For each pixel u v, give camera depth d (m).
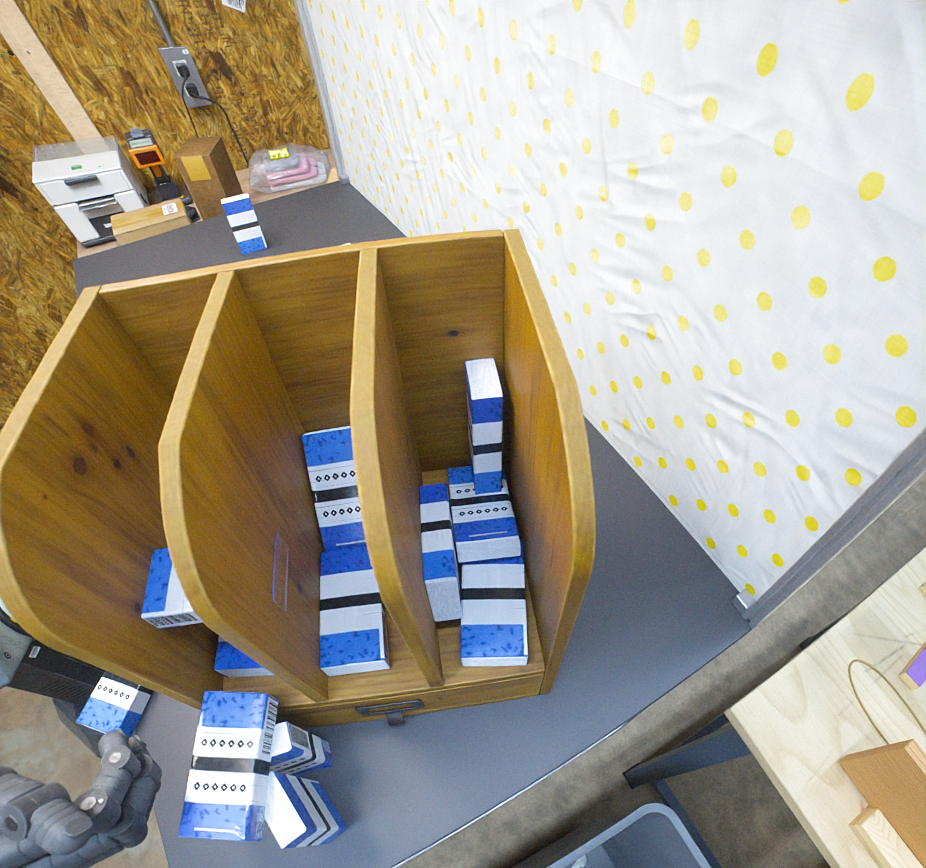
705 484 0.529
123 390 0.302
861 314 0.292
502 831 1.117
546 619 0.372
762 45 0.261
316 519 0.440
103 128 1.151
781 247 0.318
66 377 0.250
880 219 0.254
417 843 0.422
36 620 0.215
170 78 1.144
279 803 0.339
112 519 0.281
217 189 1.024
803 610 1.424
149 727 0.458
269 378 0.349
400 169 0.807
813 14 0.235
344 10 0.696
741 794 1.163
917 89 0.216
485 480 0.441
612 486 0.627
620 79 0.354
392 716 0.446
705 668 1.332
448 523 0.408
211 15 1.100
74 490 0.250
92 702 0.444
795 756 0.508
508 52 0.442
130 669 0.279
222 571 0.246
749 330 0.382
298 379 0.381
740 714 0.532
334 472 0.425
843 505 0.378
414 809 0.437
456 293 0.344
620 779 1.184
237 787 0.321
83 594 0.248
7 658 0.477
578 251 0.520
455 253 0.316
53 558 0.230
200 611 0.230
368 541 0.227
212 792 0.318
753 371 0.399
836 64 0.237
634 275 0.466
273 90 1.262
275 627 0.309
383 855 0.415
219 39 1.135
